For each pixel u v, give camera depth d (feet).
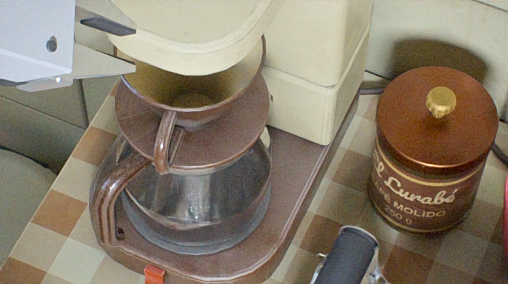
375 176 3.674
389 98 3.531
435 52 3.862
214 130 3.272
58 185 3.830
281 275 3.686
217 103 3.053
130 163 3.265
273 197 3.666
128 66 2.405
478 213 3.800
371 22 3.878
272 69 3.561
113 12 2.379
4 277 3.671
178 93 3.374
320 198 3.818
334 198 3.819
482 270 3.703
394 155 3.472
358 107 3.987
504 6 3.584
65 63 2.160
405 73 3.577
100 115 3.961
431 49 3.859
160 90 3.317
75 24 4.567
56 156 5.424
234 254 3.570
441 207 3.613
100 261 3.700
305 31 3.351
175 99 3.374
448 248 3.738
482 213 3.800
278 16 3.349
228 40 2.871
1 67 2.144
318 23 3.302
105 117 3.956
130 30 2.424
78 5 2.293
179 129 3.207
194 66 2.903
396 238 3.753
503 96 3.888
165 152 3.049
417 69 3.584
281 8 3.318
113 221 3.338
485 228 3.774
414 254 3.727
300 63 3.469
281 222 3.624
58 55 2.148
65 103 5.038
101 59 2.338
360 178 3.856
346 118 3.827
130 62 2.416
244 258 3.564
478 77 3.868
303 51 3.422
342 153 3.900
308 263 3.707
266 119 3.292
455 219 3.708
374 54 3.992
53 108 5.109
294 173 3.708
